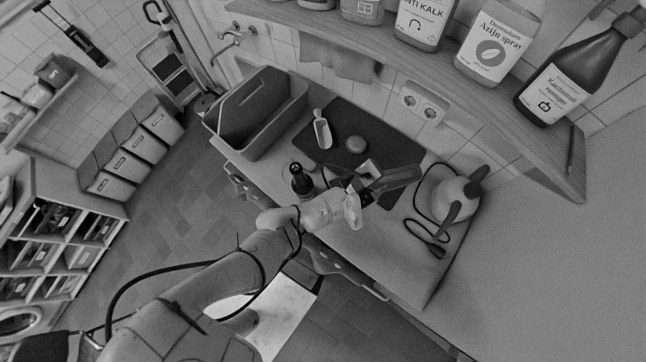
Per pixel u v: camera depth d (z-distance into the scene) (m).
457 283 0.471
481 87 0.292
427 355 1.095
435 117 0.534
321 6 0.376
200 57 1.540
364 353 1.135
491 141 0.486
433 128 0.621
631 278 0.106
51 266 0.888
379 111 0.742
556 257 0.226
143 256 1.388
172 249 1.424
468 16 0.294
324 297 1.304
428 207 0.627
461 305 0.390
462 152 0.603
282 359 1.124
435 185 0.654
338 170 0.680
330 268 0.631
